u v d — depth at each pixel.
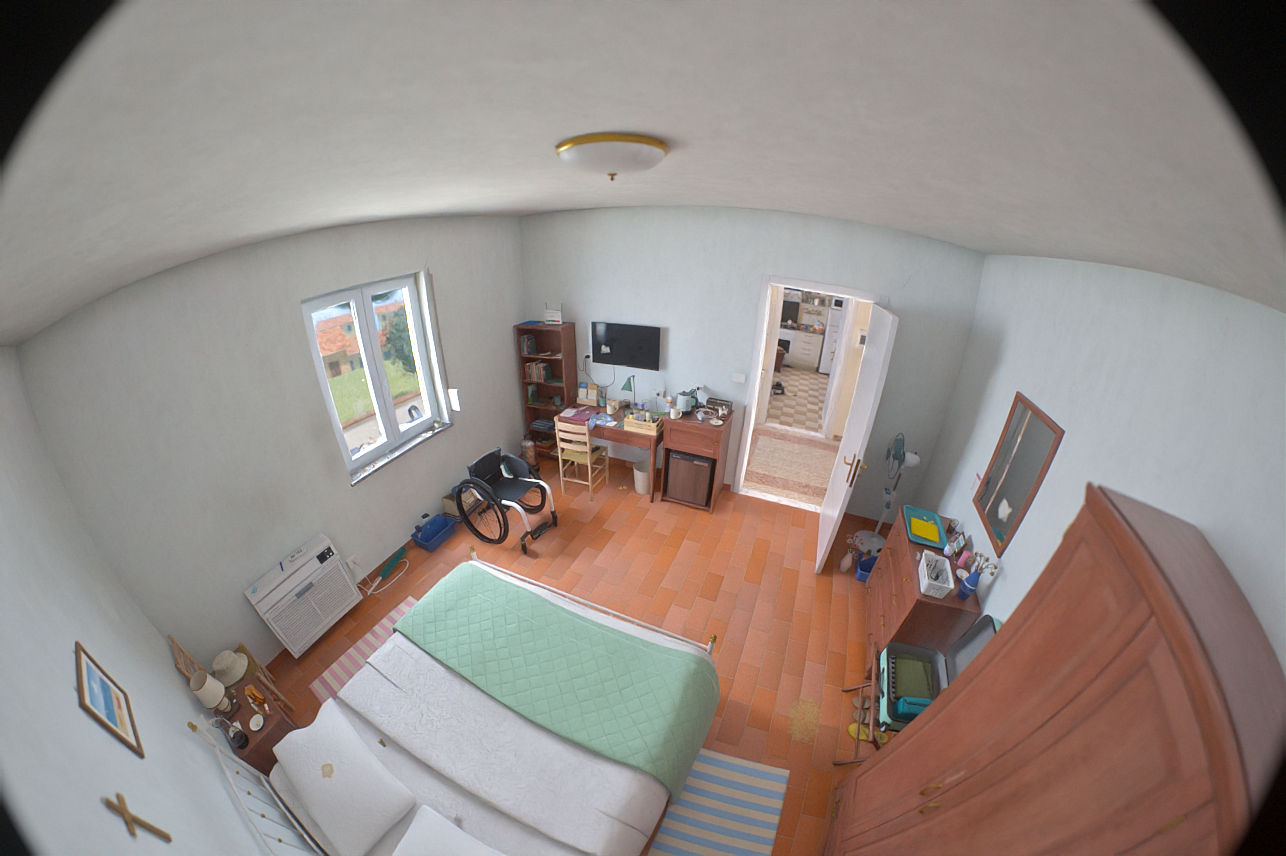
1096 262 0.841
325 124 0.498
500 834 1.186
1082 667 0.465
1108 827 0.186
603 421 3.813
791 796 1.678
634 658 1.957
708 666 1.926
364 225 2.100
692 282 3.247
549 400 4.509
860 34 0.284
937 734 0.982
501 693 1.733
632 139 0.988
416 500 3.319
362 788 1.157
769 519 3.771
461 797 1.300
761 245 2.845
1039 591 0.720
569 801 1.332
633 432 3.638
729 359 3.479
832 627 2.661
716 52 0.438
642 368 3.808
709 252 3.048
